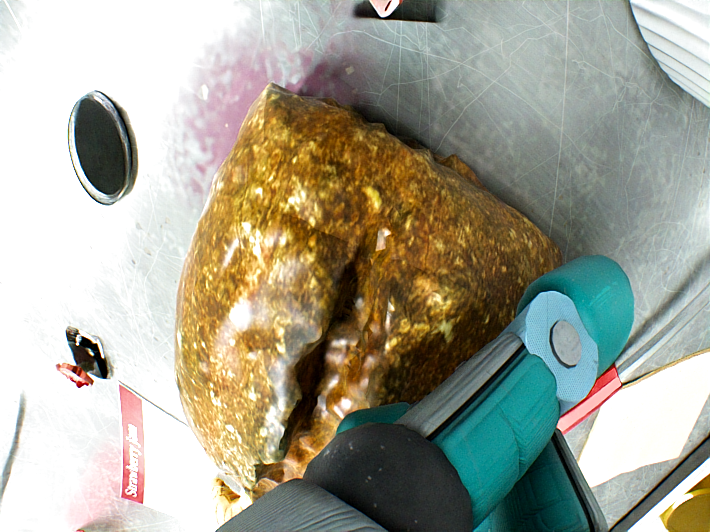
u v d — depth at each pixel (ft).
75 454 0.845
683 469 0.936
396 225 0.419
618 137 0.604
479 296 0.423
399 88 0.571
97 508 0.925
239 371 0.392
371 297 0.406
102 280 0.658
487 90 0.576
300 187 0.405
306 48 0.551
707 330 0.772
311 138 0.431
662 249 0.675
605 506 1.000
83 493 0.900
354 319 0.404
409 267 0.404
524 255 0.478
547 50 0.562
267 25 0.540
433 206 0.438
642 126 0.600
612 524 1.051
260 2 0.531
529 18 0.549
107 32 0.525
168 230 0.625
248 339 0.387
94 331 0.702
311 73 0.561
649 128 0.602
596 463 0.865
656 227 0.659
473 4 0.542
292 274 0.386
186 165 0.593
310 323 0.374
